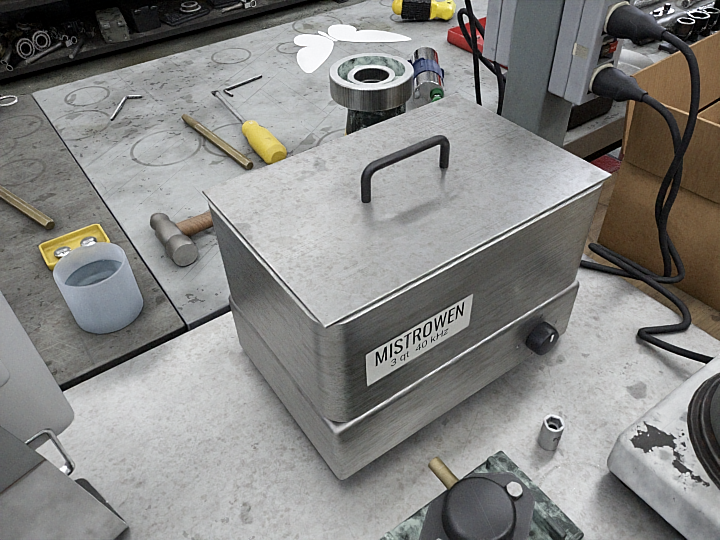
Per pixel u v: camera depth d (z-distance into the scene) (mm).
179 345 634
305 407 492
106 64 3358
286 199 475
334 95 701
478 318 483
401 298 402
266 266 421
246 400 579
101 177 876
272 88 1073
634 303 658
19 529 397
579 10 605
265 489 512
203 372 606
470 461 525
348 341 394
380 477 516
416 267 411
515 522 416
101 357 625
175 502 506
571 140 913
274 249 430
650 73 753
